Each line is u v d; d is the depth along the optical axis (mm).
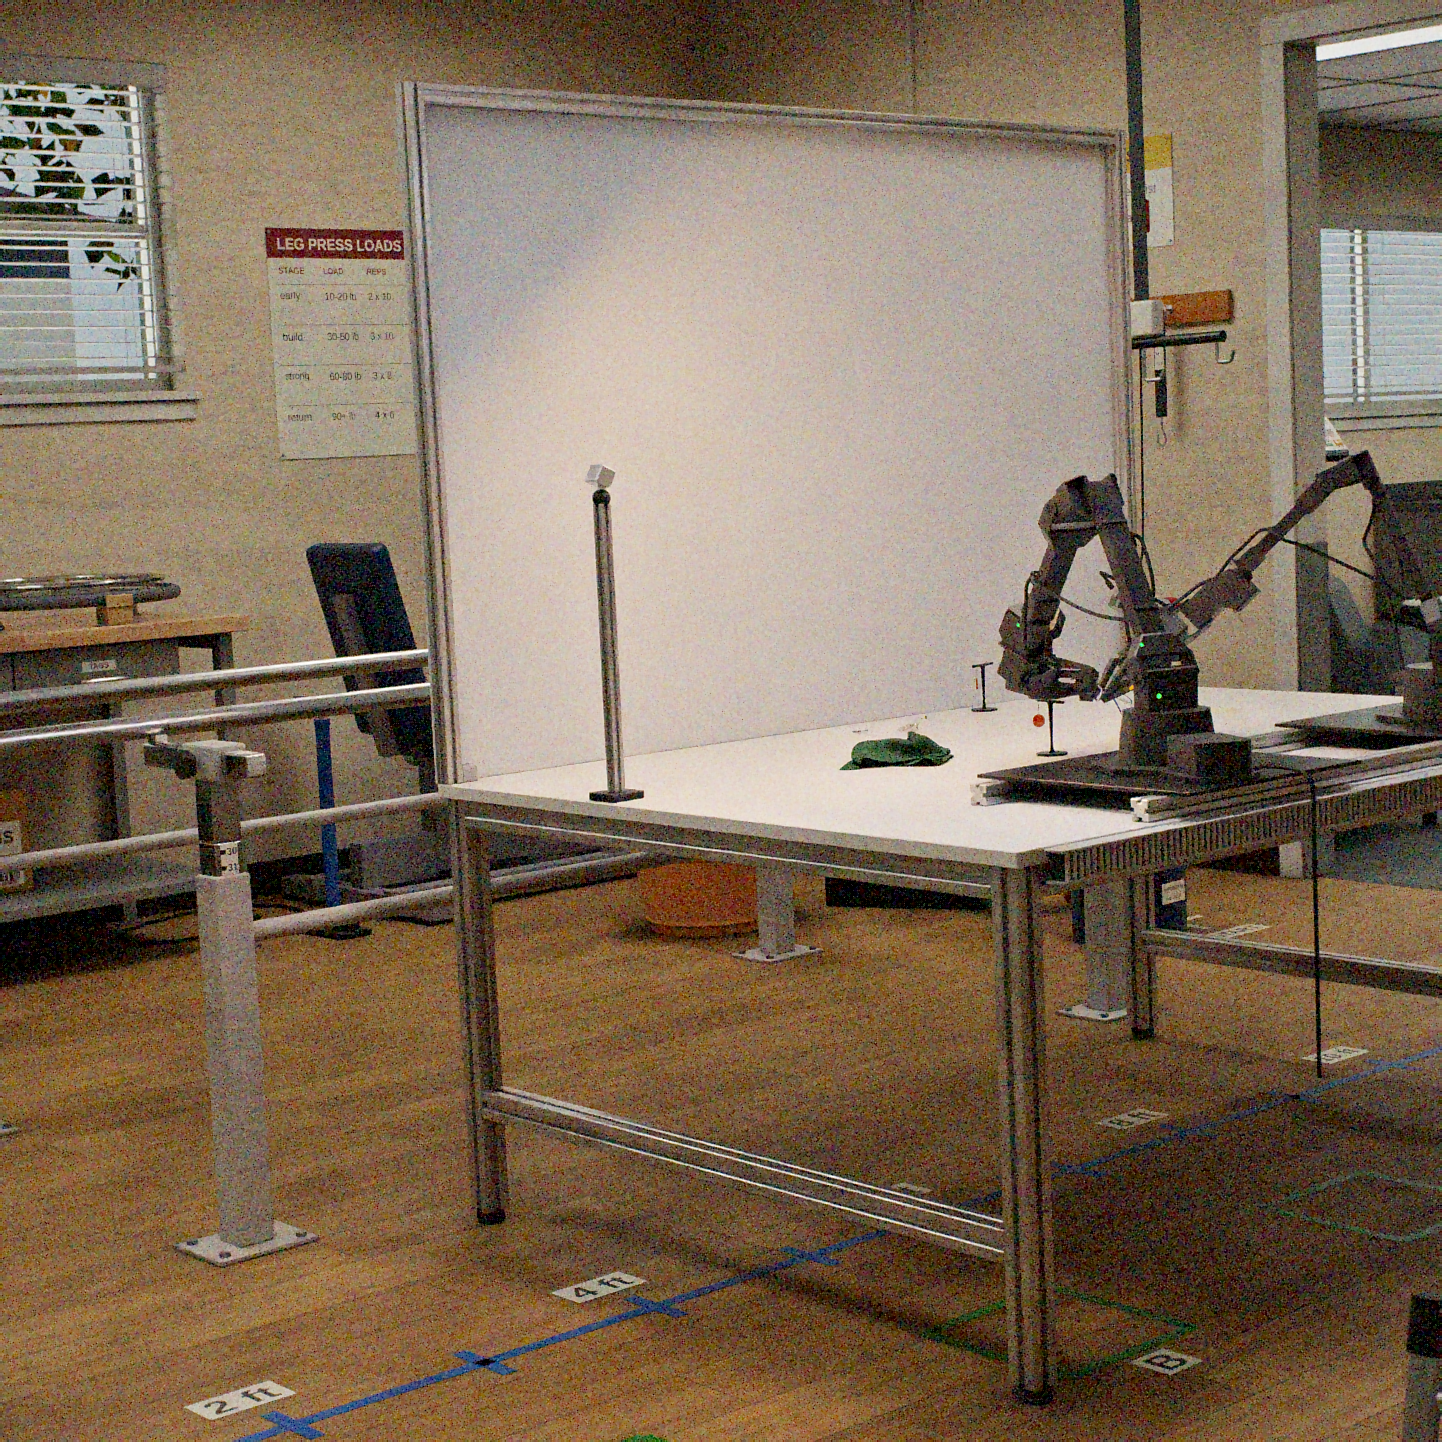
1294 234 6813
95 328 7133
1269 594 6984
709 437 4477
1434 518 10789
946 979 5913
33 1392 3517
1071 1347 3504
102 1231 4250
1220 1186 4211
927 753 4134
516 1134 4737
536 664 4257
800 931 6576
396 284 7699
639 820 3759
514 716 4233
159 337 7196
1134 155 6225
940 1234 3392
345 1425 3343
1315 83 6840
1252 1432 3180
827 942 6415
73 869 6850
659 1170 4457
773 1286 3815
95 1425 3384
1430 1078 4833
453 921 6948
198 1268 4029
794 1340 3582
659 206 4379
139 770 7224
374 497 7691
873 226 4709
